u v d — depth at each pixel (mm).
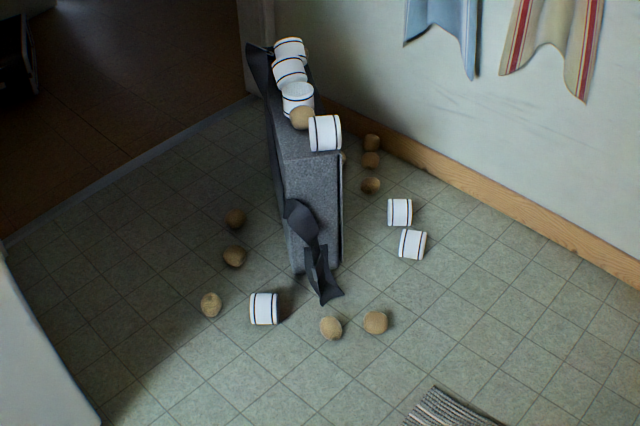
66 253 1350
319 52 1608
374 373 1105
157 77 1970
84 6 2574
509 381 1077
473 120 1354
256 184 1524
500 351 1130
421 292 1251
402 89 1465
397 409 1045
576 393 1044
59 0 2688
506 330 1168
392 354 1137
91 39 2263
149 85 1931
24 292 1255
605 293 1225
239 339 1169
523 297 1230
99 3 2582
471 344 1147
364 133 1639
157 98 1863
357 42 1485
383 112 1558
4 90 1845
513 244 1348
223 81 1925
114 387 1078
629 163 1101
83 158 1635
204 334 1178
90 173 1580
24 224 1430
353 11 1434
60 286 1271
